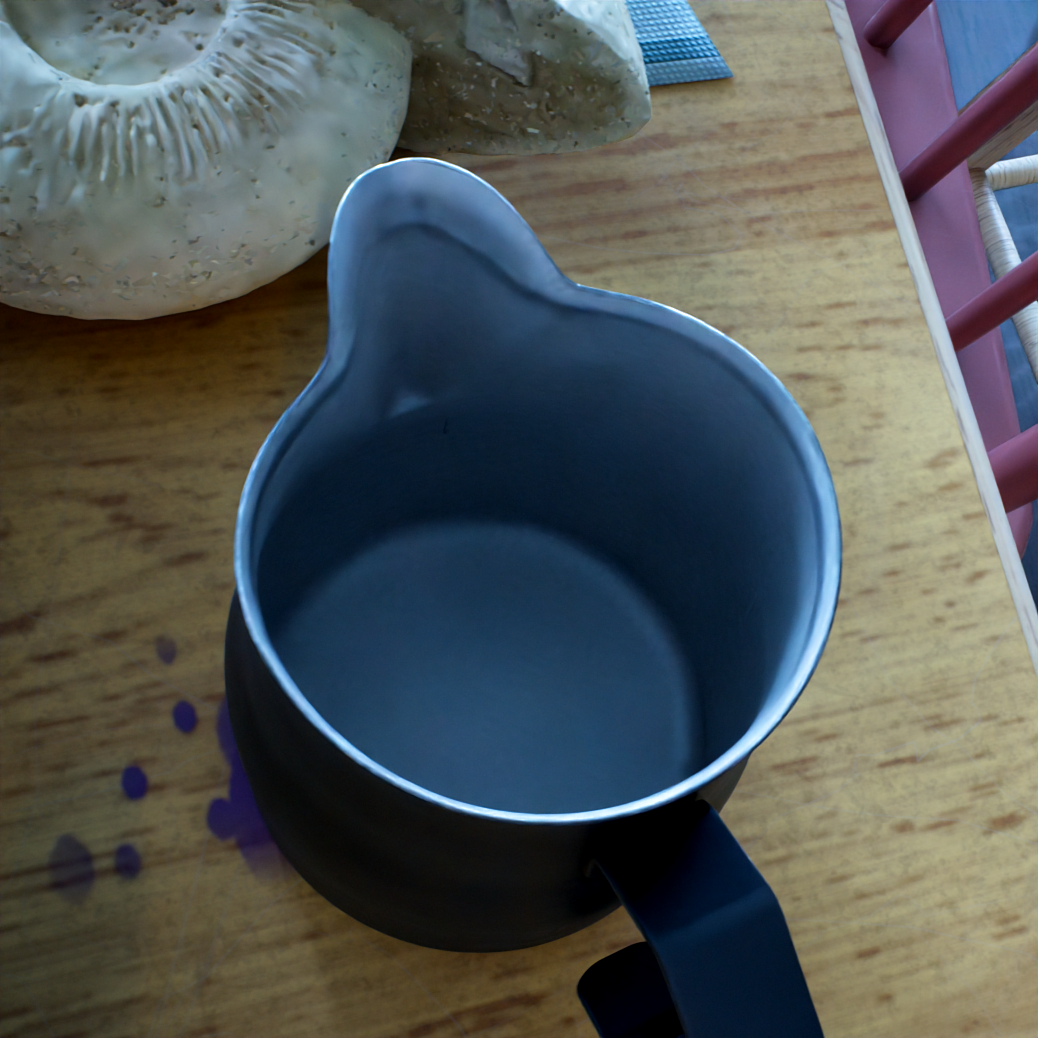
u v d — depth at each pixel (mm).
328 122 299
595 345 234
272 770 239
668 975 210
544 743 313
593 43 309
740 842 319
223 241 292
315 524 286
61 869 287
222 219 291
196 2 300
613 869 218
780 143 365
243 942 292
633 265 347
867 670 336
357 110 302
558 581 323
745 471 246
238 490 313
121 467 309
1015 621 347
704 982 212
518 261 218
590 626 322
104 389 312
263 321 324
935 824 331
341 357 210
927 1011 320
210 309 321
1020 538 681
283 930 294
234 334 321
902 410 354
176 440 313
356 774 209
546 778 312
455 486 305
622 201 351
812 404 349
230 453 315
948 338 365
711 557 290
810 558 226
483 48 313
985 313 658
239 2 297
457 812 197
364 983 295
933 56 734
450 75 321
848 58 377
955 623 344
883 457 350
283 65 296
